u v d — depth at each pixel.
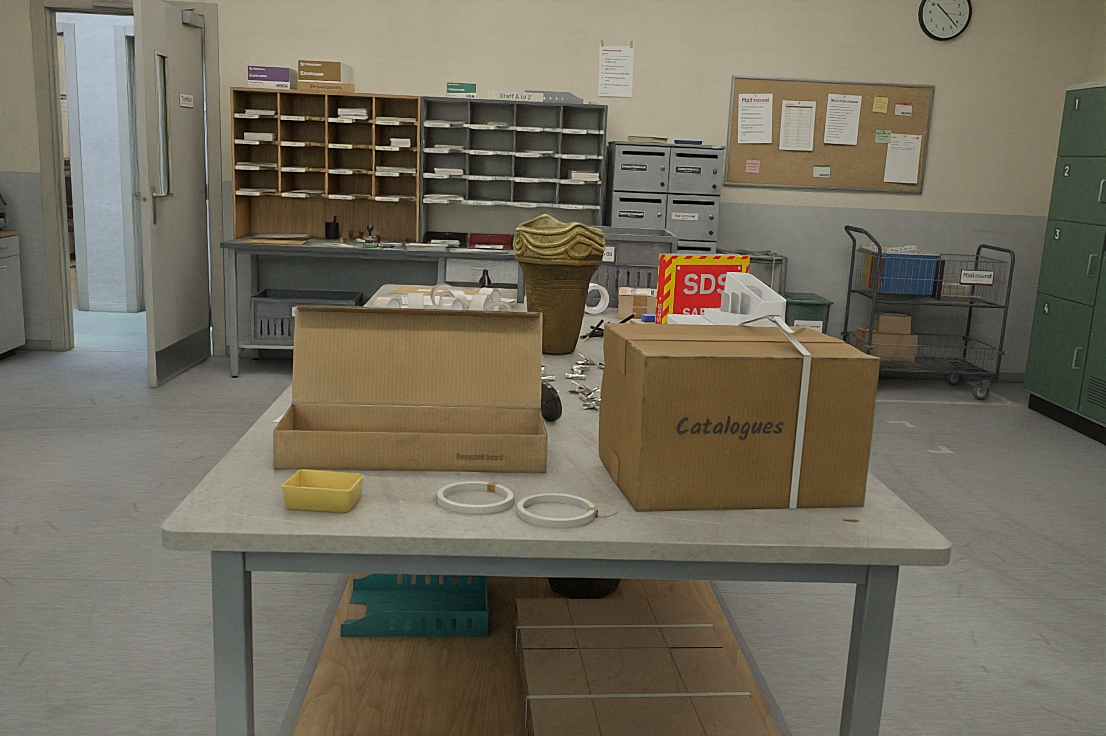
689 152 5.797
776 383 1.608
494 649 2.312
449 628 2.358
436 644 2.323
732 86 6.109
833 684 2.639
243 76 5.969
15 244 5.941
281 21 5.915
